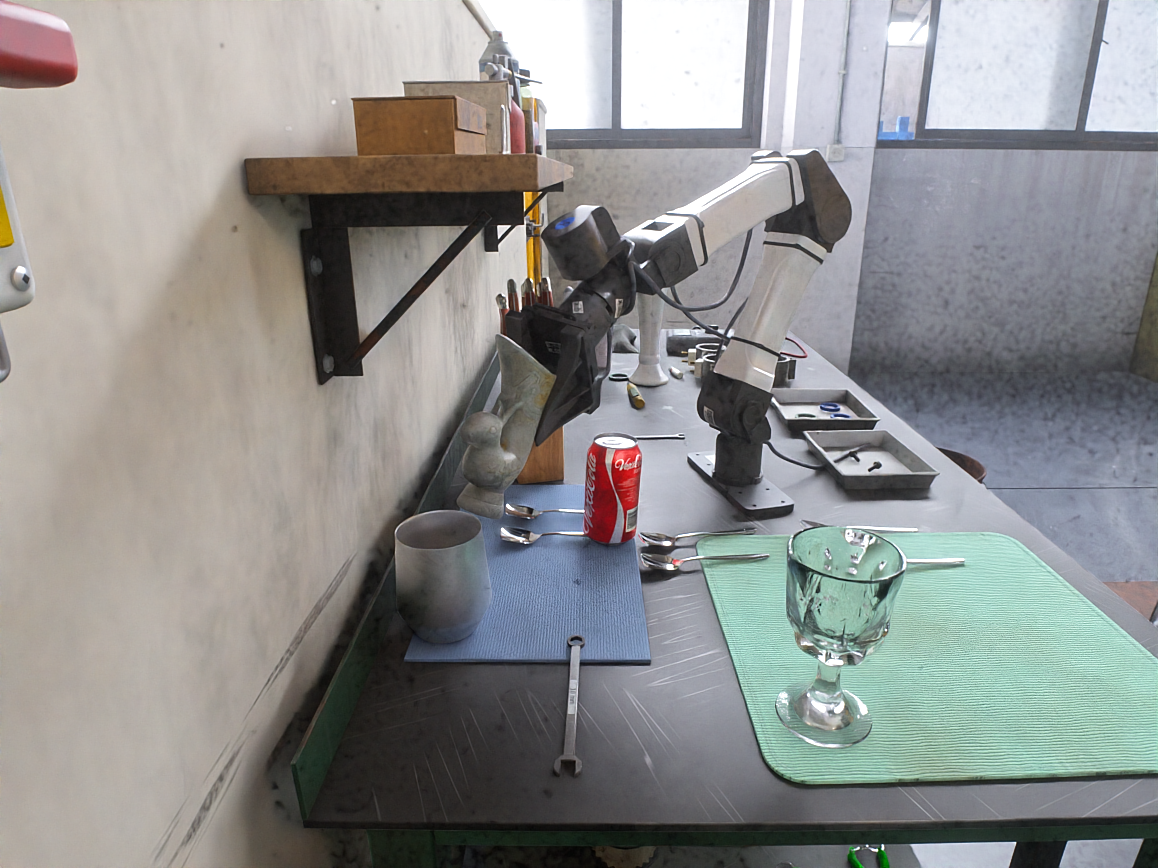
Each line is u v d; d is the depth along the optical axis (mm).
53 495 311
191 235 423
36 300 301
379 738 553
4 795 280
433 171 480
